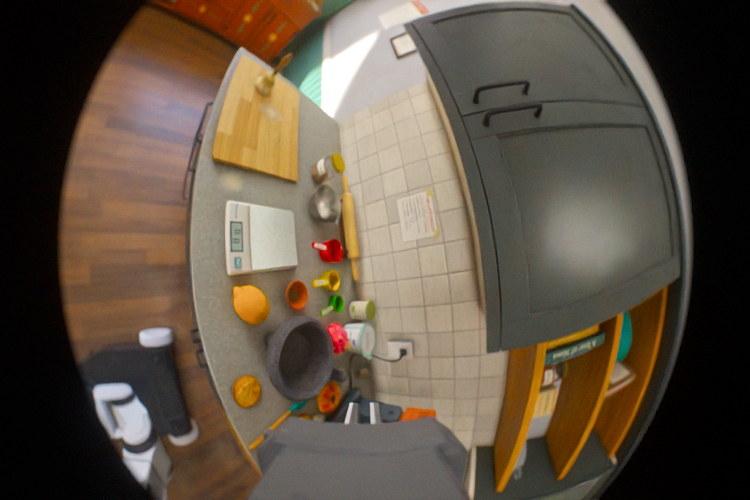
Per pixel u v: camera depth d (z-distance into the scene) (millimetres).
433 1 561
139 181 348
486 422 488
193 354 562
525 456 289
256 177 403
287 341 371
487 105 275
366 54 806
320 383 364
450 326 606
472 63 282
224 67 760
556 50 147
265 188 431
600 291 160
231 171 331
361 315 683
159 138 428
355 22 867
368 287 773
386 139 734
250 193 384
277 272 439
